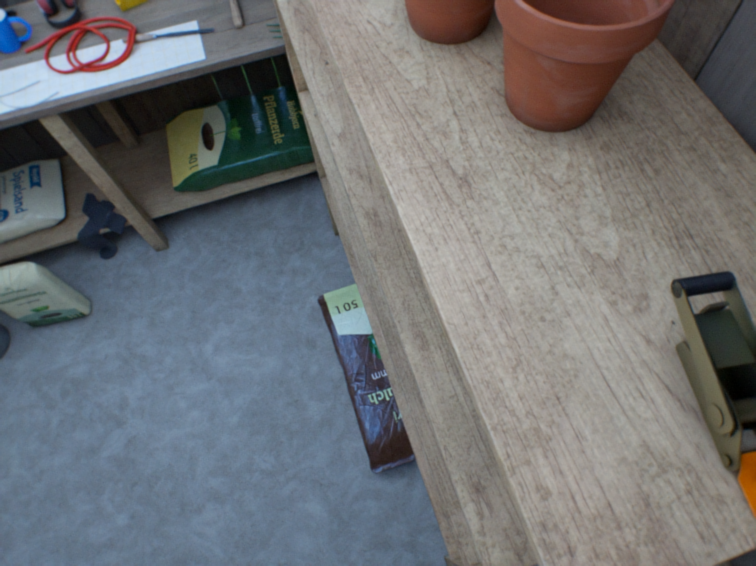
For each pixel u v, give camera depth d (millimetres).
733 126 534
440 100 521
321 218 2395
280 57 2364
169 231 2398
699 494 348
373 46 560
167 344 2144
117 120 2249
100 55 1651
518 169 478
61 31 1675
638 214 451
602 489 352
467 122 506
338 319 2032
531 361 395
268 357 2101
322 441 1942
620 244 438
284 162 2253
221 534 1812
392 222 911
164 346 2141
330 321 2030
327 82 1074
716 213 448
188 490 1882
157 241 2286
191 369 2091
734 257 428
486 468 721
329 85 1070
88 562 1787
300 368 2074
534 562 667
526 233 446
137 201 2258
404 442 1833
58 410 2036
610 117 502
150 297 2246
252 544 1794
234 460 1924
